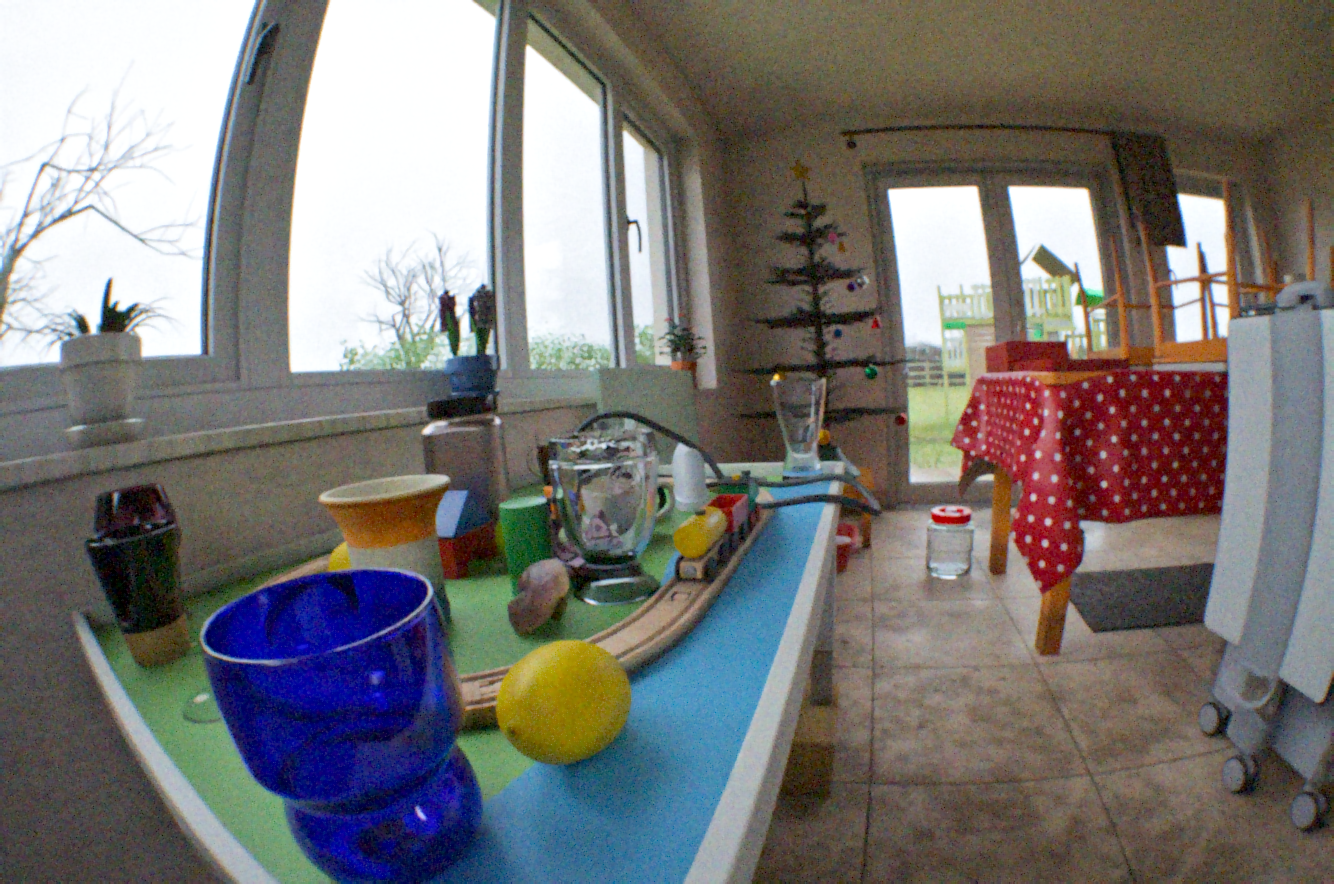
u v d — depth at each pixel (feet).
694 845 0.496
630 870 0.459
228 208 1.661
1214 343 2.726
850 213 8.734
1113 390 3.082
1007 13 4.560
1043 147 7.234
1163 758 2.020
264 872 0.304
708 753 0.676
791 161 8.919
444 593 1.149
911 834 2.177
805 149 8.791
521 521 1.277
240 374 1.823
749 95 7.686
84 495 0.919
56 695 0.688
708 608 1.197
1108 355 4.696
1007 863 1.778
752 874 0.481
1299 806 0.973
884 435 9.132
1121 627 3.682
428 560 1.087
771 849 2.253
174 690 0.681
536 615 1.078
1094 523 6.860
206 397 1.647
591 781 0.620
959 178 8.204
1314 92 2.741
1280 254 5.468
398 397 2.804
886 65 6.468
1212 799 1.510
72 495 0.874
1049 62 5.436
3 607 0.568
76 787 0.640
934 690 3.550
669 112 6.683
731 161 9.289
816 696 2.943
